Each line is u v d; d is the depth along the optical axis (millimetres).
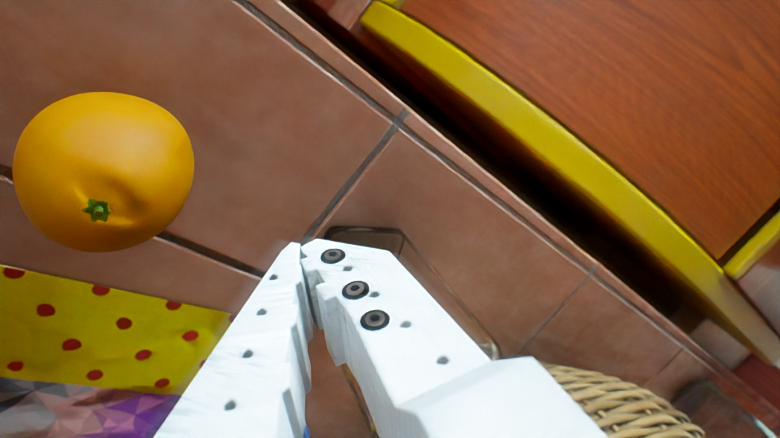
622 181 404
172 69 184
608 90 403
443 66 436
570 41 409
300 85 206
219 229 224
